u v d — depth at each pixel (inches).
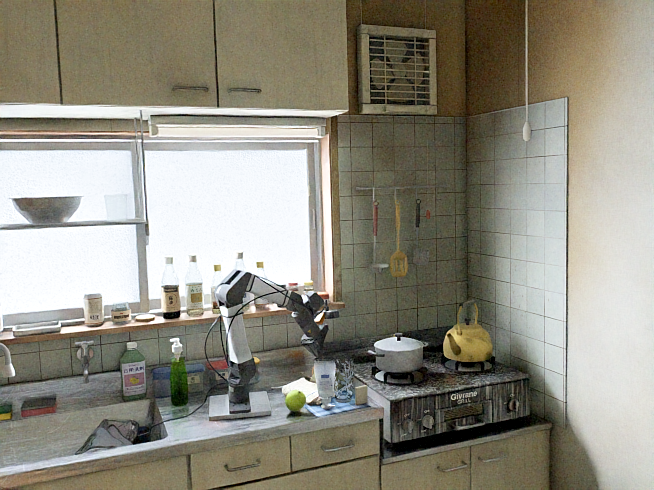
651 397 75.22
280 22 79.37
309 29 80.90
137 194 91.33
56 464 66.07
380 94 100.67
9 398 82.20
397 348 88.90
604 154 79.69
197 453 72.05
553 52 87.04
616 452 80.80
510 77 95.92
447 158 106.43
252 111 81.31
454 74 106.05
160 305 95.17
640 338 76.20
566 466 89.59
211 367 89.27
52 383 84.08
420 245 105.63
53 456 81.87
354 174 100.01
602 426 82.77
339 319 100.83
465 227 108.84
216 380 89.67
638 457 77.56
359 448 80.12
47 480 65.47
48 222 75.28
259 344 95.95
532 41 90.86
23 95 68.85
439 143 105.62
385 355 89.40
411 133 103.43
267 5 78.57
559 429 90.48
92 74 71.38
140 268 92.24
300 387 85.26
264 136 89.14
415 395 84.42
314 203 103.58
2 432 79.60
